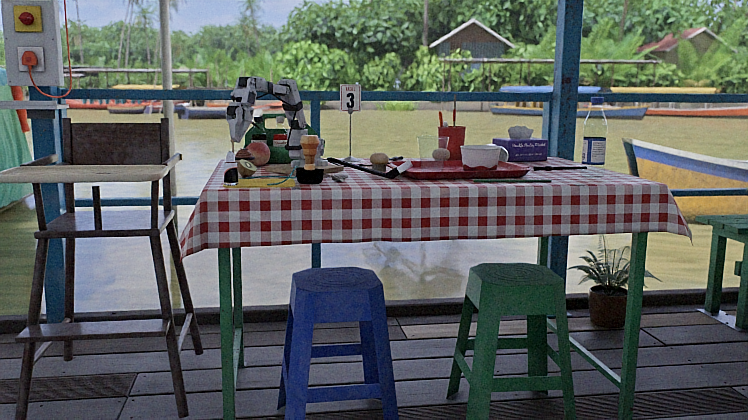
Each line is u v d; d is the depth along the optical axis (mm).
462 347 2156
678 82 46195
